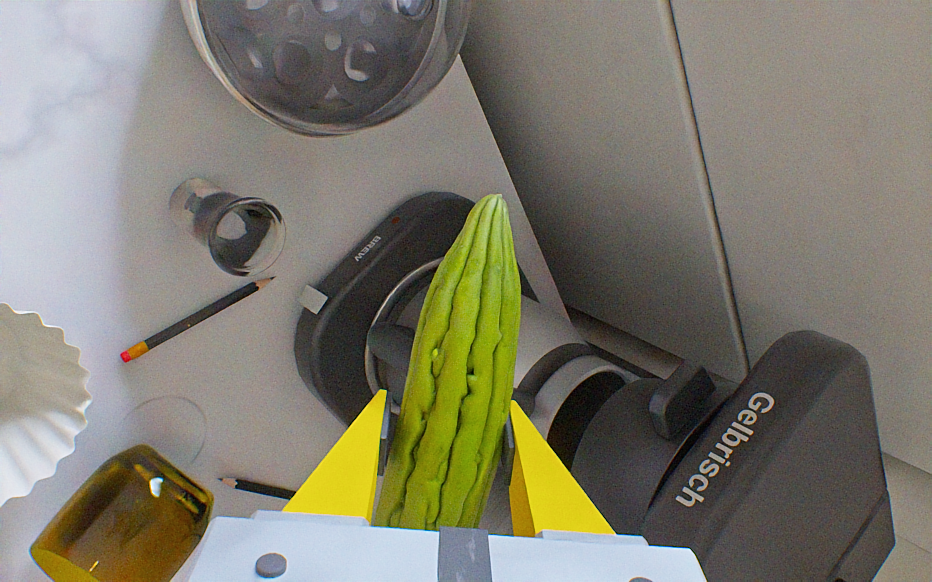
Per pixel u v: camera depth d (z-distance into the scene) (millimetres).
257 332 567
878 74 407
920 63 387
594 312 832
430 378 255
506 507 605
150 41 460
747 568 396
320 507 205
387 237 578
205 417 561
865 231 486
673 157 568
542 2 556
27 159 439
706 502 368
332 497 210
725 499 366
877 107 421
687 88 519
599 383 561
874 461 469
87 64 443
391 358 492
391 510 269
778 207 526
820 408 391
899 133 422
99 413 511
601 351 669
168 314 520
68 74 439
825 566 472
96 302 487
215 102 496
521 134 695
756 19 437
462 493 261
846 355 397
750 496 371
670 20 488
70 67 438
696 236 613
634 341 858
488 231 255
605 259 739
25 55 423
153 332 517
